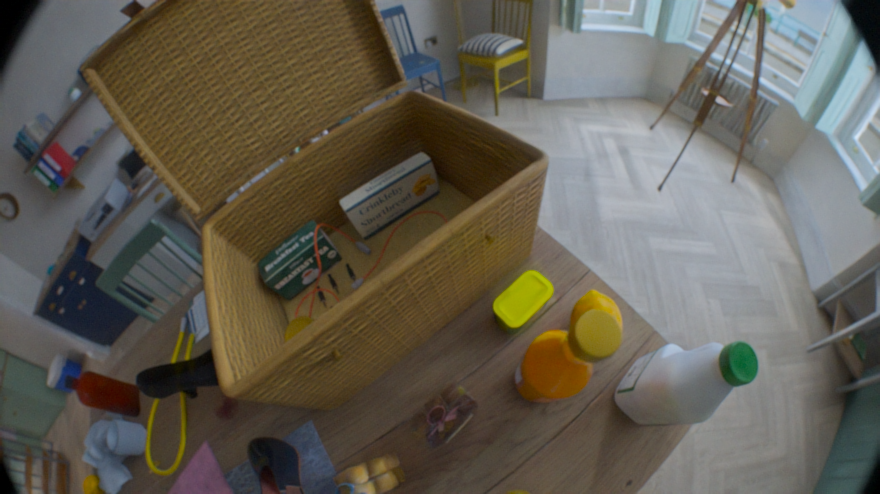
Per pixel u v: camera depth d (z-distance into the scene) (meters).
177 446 0.377
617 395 0.318
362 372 0.356
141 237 0.629
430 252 0.264
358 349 0.305
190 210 0.350
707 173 1.386
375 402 0.390
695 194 1.320
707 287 1.038
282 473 0.280
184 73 0.264
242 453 0.365
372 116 0.443
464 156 0.452
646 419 0.269
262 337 0.346
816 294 0.791
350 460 0.347
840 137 0.591
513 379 0.375
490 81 2.369
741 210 1.195
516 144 0.324
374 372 0.382
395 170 0.484
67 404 1.290
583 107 1.927
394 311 0.299
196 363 0.430
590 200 1.428
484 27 1.991
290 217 0.472
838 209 0.637
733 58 0.708
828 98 0.511
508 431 0.339
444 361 0.406
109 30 0.647
